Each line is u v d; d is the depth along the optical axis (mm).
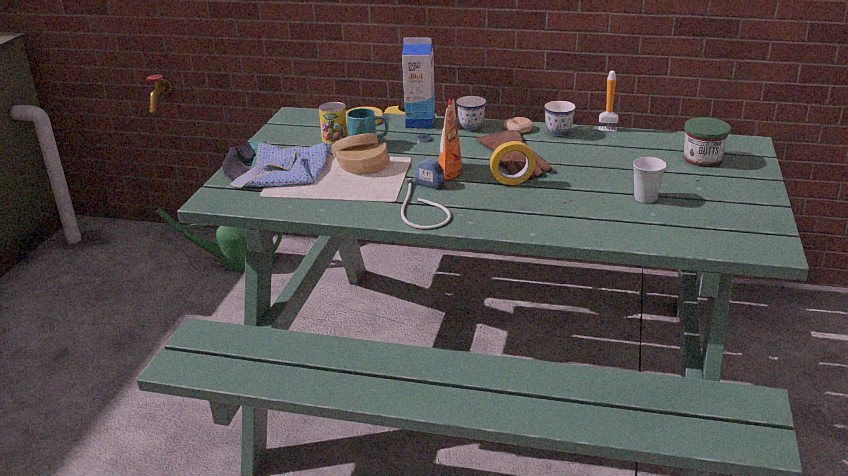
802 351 2691
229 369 2024
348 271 3057
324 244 2593
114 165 3477
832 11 2548
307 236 3430
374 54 2967
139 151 3412
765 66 2677
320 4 2920
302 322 2917
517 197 2124
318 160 2300
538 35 2799
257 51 3066
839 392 2516
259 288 2226
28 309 3035
